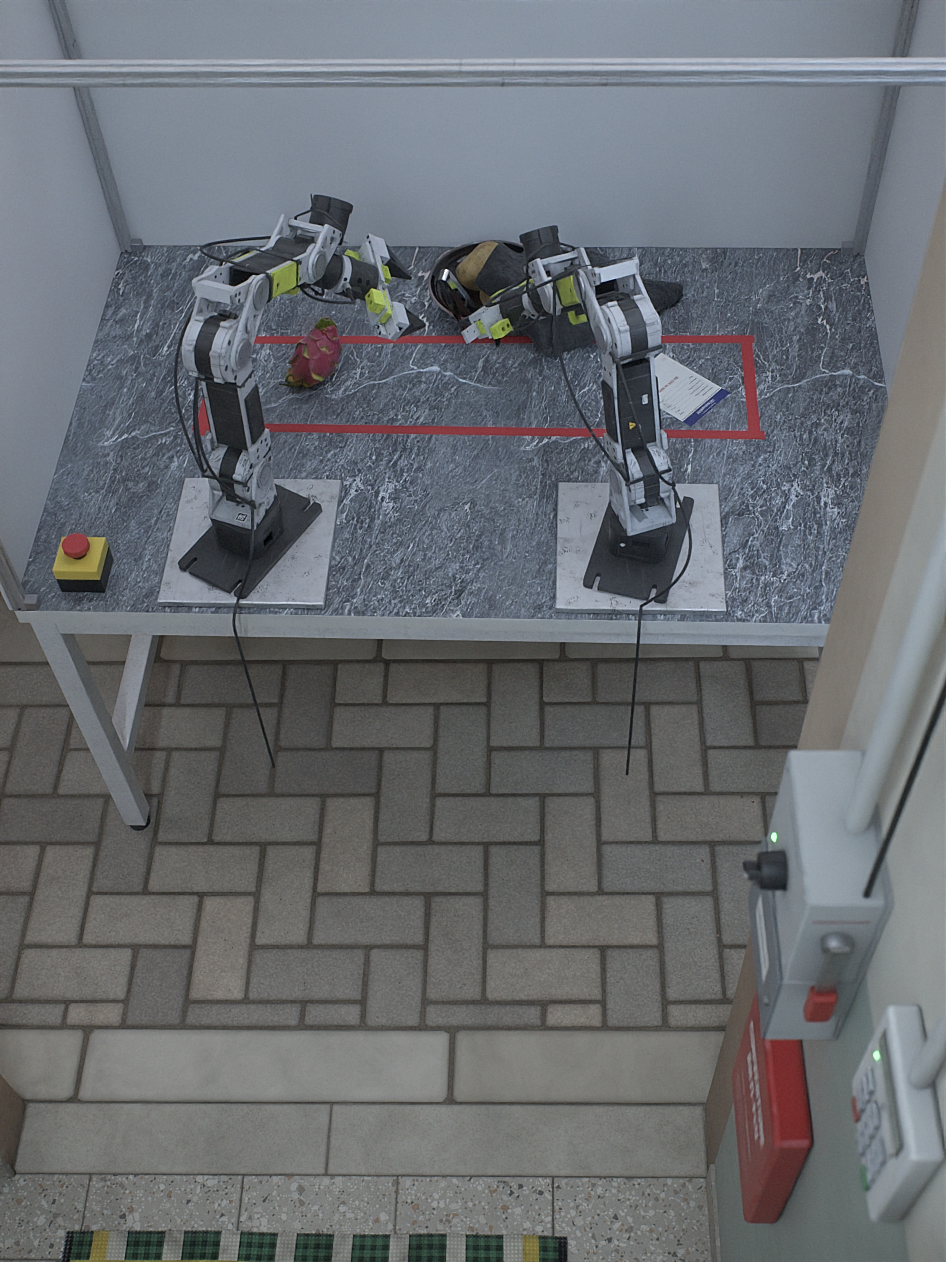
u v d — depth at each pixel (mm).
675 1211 2357
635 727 2914
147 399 2502
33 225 2292
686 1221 2347
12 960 2655
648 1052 2515
